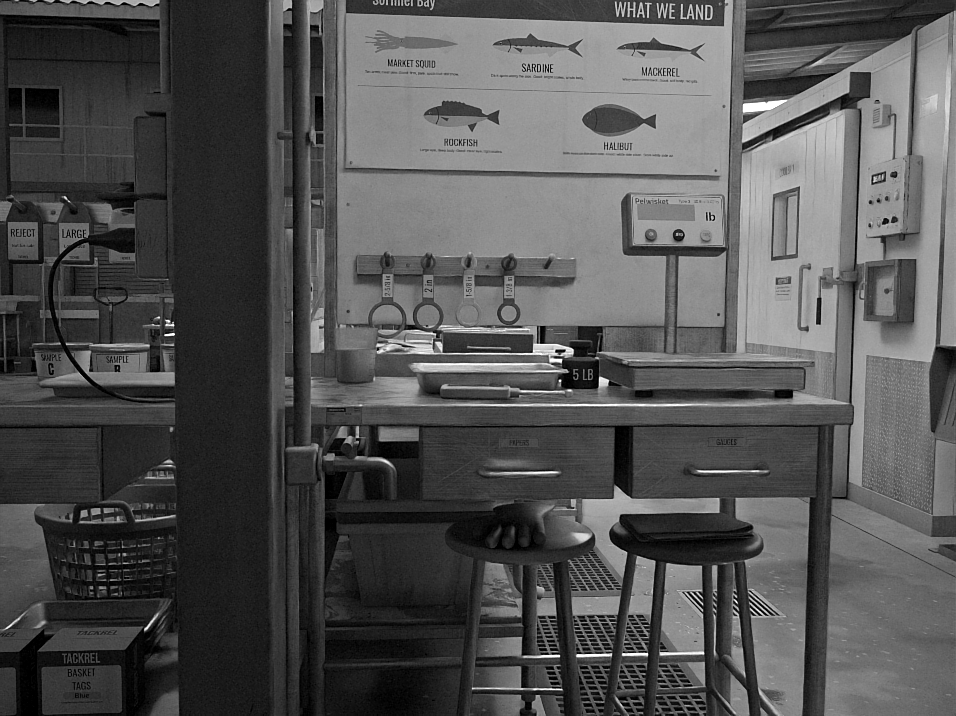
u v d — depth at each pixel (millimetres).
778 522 4255
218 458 1271
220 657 1290
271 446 1280
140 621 1915
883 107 4357
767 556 3676
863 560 3631
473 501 2241
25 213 1877
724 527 1711
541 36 1971
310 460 1327
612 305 2027
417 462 2818
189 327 1256
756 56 6959
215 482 1273
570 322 2022
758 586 3281
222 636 1288
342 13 1938
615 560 3598
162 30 1286
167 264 1281
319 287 2872
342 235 1969
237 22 1235
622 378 1671
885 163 4256
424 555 2276
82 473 1466
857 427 4680
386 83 1951
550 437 1525
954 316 3954
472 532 1732
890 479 4352
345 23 1940
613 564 3542
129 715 1556
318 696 1988
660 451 1542
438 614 2252
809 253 5058
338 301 1977
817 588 1582
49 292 1305
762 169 5734
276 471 1318
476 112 1971
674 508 4528
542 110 1982
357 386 1776
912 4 5785
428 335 3886
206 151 1243
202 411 1265
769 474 1525
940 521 4003
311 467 1328
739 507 4564
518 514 1758
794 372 1621
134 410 1439
